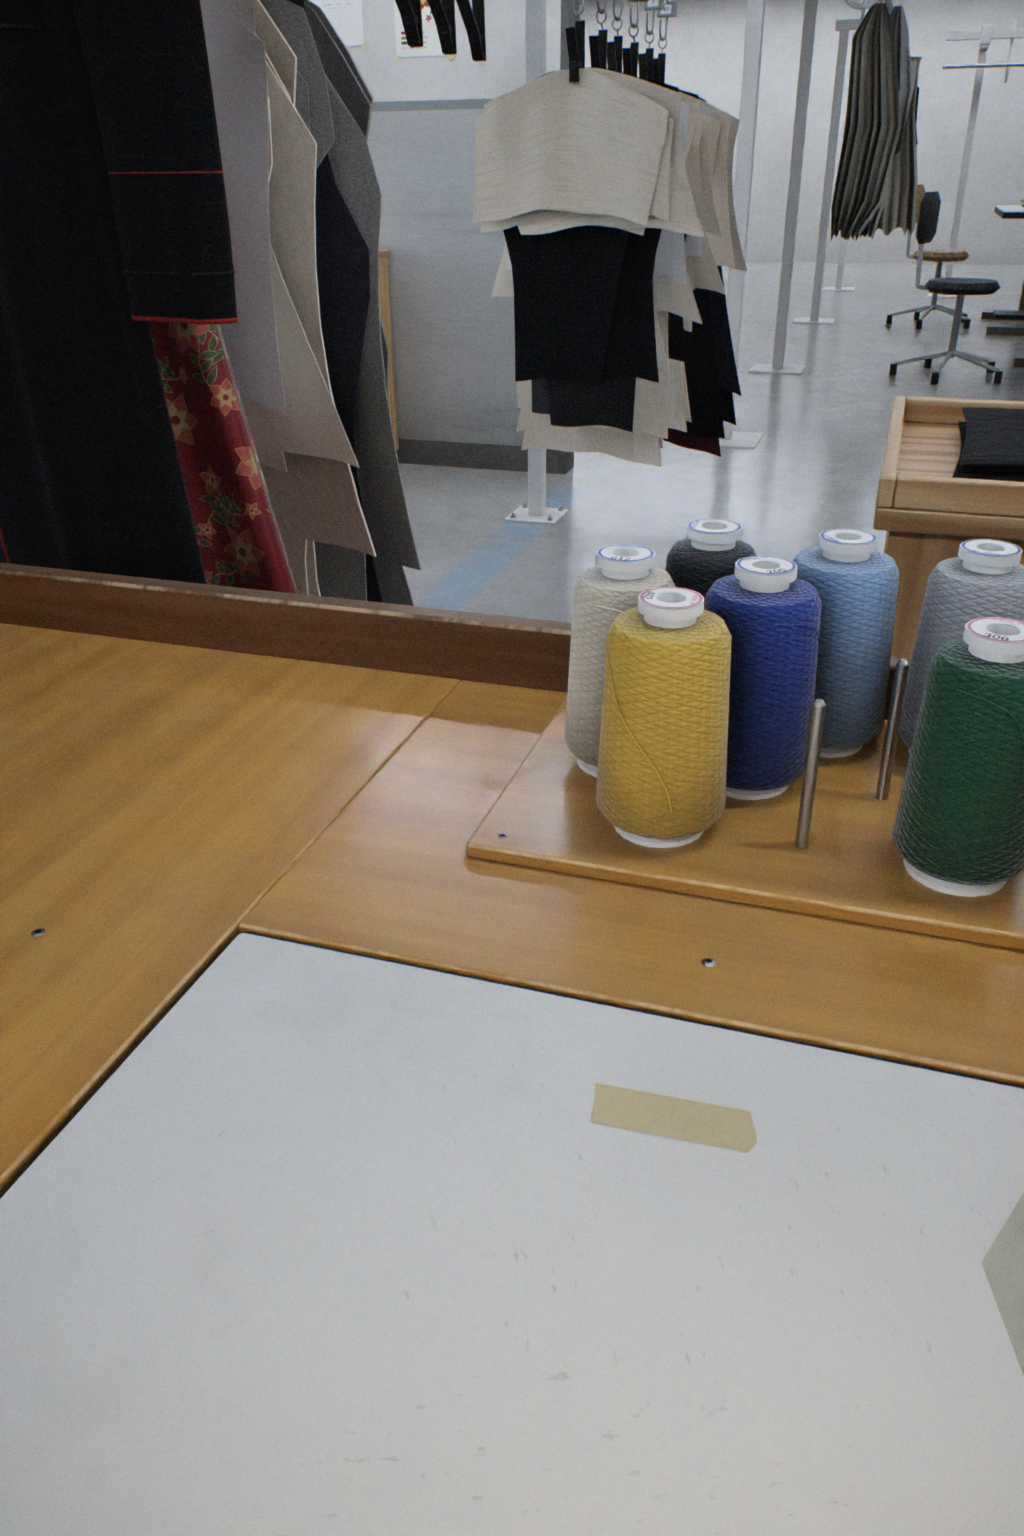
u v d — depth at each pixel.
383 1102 0.398
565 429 2.995
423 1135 0.384
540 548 3.581
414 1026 0.433
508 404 4.380
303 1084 0.406
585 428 2.958
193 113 0.703
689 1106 0.394
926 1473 0.283
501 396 4.374
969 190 13.019
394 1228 0.350
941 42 12.482
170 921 0.495
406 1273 0.336
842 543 0.563
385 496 1.289
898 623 1.140
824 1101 0.396
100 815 0.577
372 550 1.157
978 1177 0.366
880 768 0.562
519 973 0.461
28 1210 0.358
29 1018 0.439
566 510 3.944
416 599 3.169
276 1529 0.273
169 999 0.451
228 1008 0.443
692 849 0.528
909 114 7.151
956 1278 0.333
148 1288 0.333
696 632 0.487
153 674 0.738
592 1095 0.400
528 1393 0.303
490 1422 0.296
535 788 0.581
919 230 6.017
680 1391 0.303
